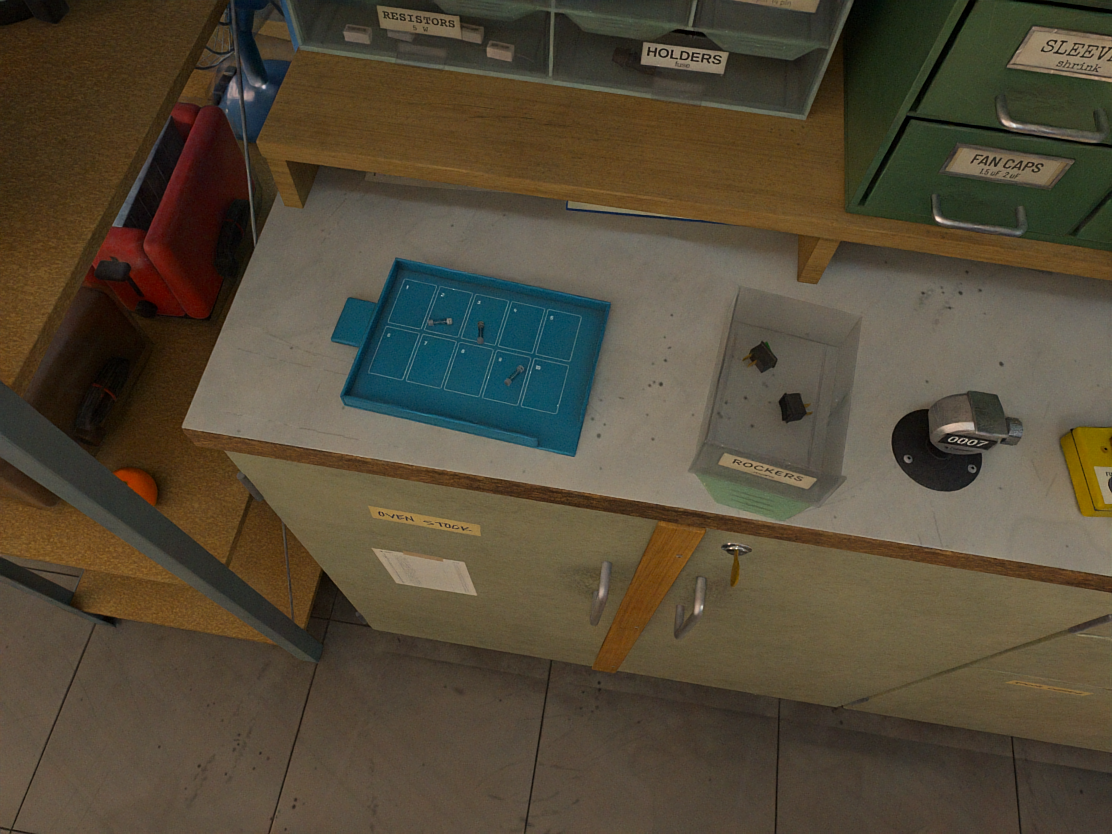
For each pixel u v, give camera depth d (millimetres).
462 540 805
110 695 1358
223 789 1299
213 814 1282
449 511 730
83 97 688
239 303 681
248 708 1356
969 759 1358
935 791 1334
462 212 734
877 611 798
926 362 678
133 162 661
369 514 777
